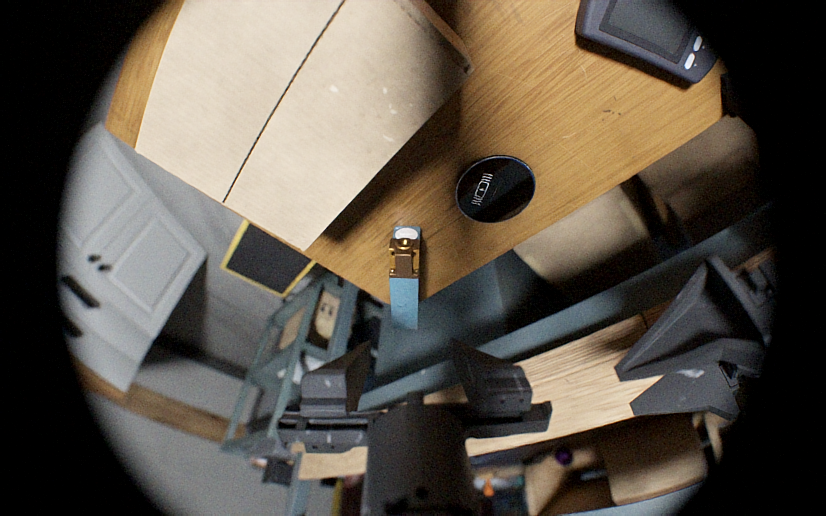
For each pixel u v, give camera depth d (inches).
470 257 19.01
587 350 15.86
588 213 33.91
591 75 11.56
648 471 19.85
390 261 15.15
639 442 21.40
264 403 64.62
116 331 40.92
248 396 97.52
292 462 38.71
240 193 10.94
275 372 54.31
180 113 8.80
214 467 80.10
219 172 10.32
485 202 15.78
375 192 15.89
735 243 13.93
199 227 56.52
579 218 34.45
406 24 7.25
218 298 72.50
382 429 6.45
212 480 77.89
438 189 15.66
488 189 15.24
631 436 22.04
